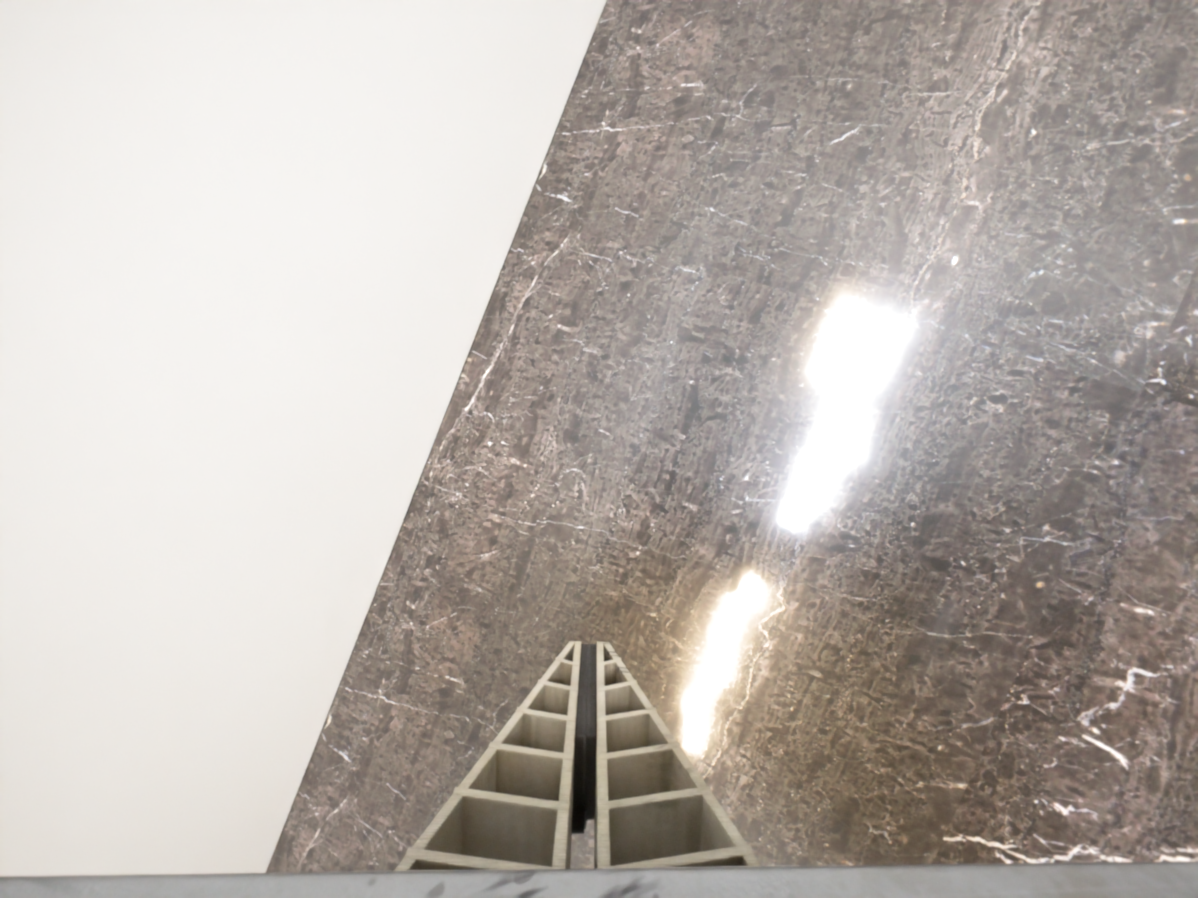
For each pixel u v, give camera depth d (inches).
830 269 8.35
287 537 7.42
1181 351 7.00
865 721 7.73
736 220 8.85
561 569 9.26
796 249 8.53
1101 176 7.41
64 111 3.70
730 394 8.65
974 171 7.87
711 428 8.70
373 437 8.37
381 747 10.02
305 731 9.87
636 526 8.93
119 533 5.19
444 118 7.14
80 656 5.30
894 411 7.93
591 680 3.59
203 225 4.83
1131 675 6.89
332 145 5.73
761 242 8.70
